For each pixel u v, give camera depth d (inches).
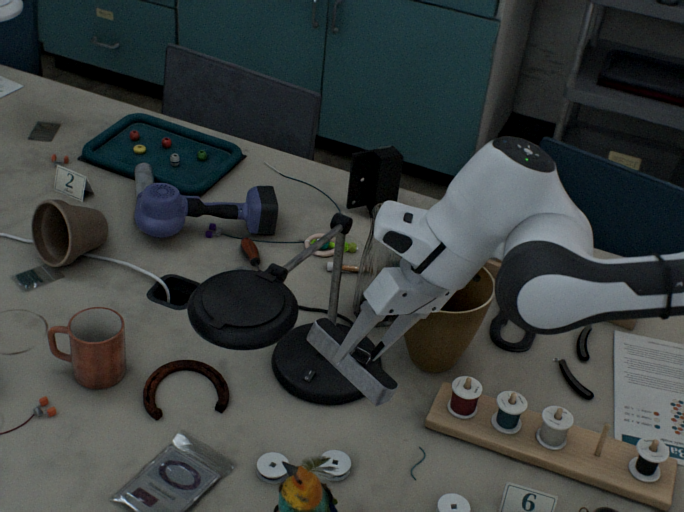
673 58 125.93
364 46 122.99
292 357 60.03
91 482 52.45
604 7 125.14
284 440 55.90
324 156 135.98
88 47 141.58
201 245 69.66
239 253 69.29
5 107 82.46
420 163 128.92
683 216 75.35
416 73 122.03
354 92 127.22
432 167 128.49
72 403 56.80
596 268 38.57
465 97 121.04
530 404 59.80
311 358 59.93
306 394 58.12
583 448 56.24
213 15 129.75
